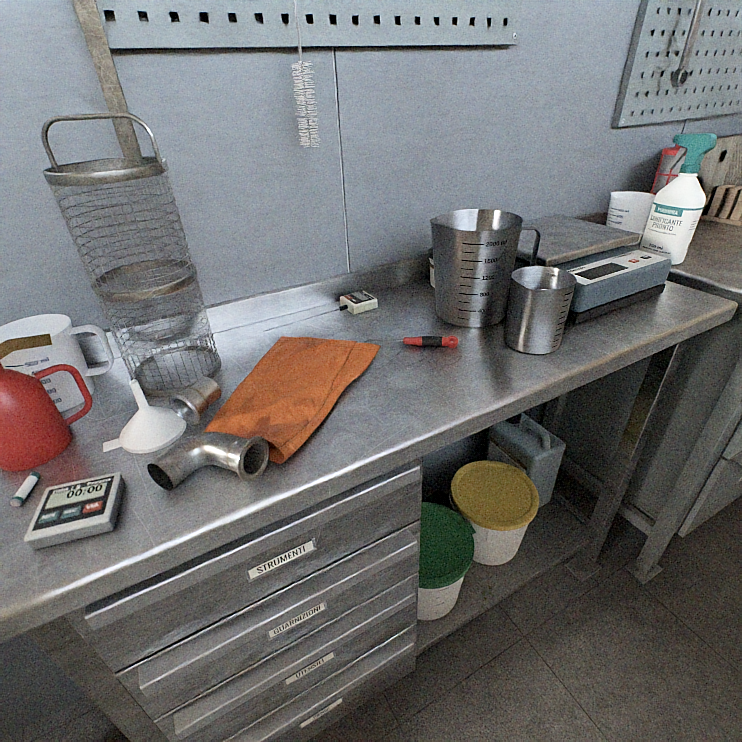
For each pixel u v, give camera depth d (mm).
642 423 980
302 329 784
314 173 755
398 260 925
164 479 485
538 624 1189
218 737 683
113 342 710
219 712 601
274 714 731
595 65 932
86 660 498
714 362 986
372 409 579
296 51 657
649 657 1110
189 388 555
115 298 541
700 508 1124
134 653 502
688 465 1068
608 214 1094
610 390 1253
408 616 807
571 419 1417
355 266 882
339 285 864
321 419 555
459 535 1011
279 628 620
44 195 594
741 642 1130
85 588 395
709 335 979
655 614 1198
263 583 555
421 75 764
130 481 489
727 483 1138
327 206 794
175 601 494
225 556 462
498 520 1041
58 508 436
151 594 436
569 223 934
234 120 660
